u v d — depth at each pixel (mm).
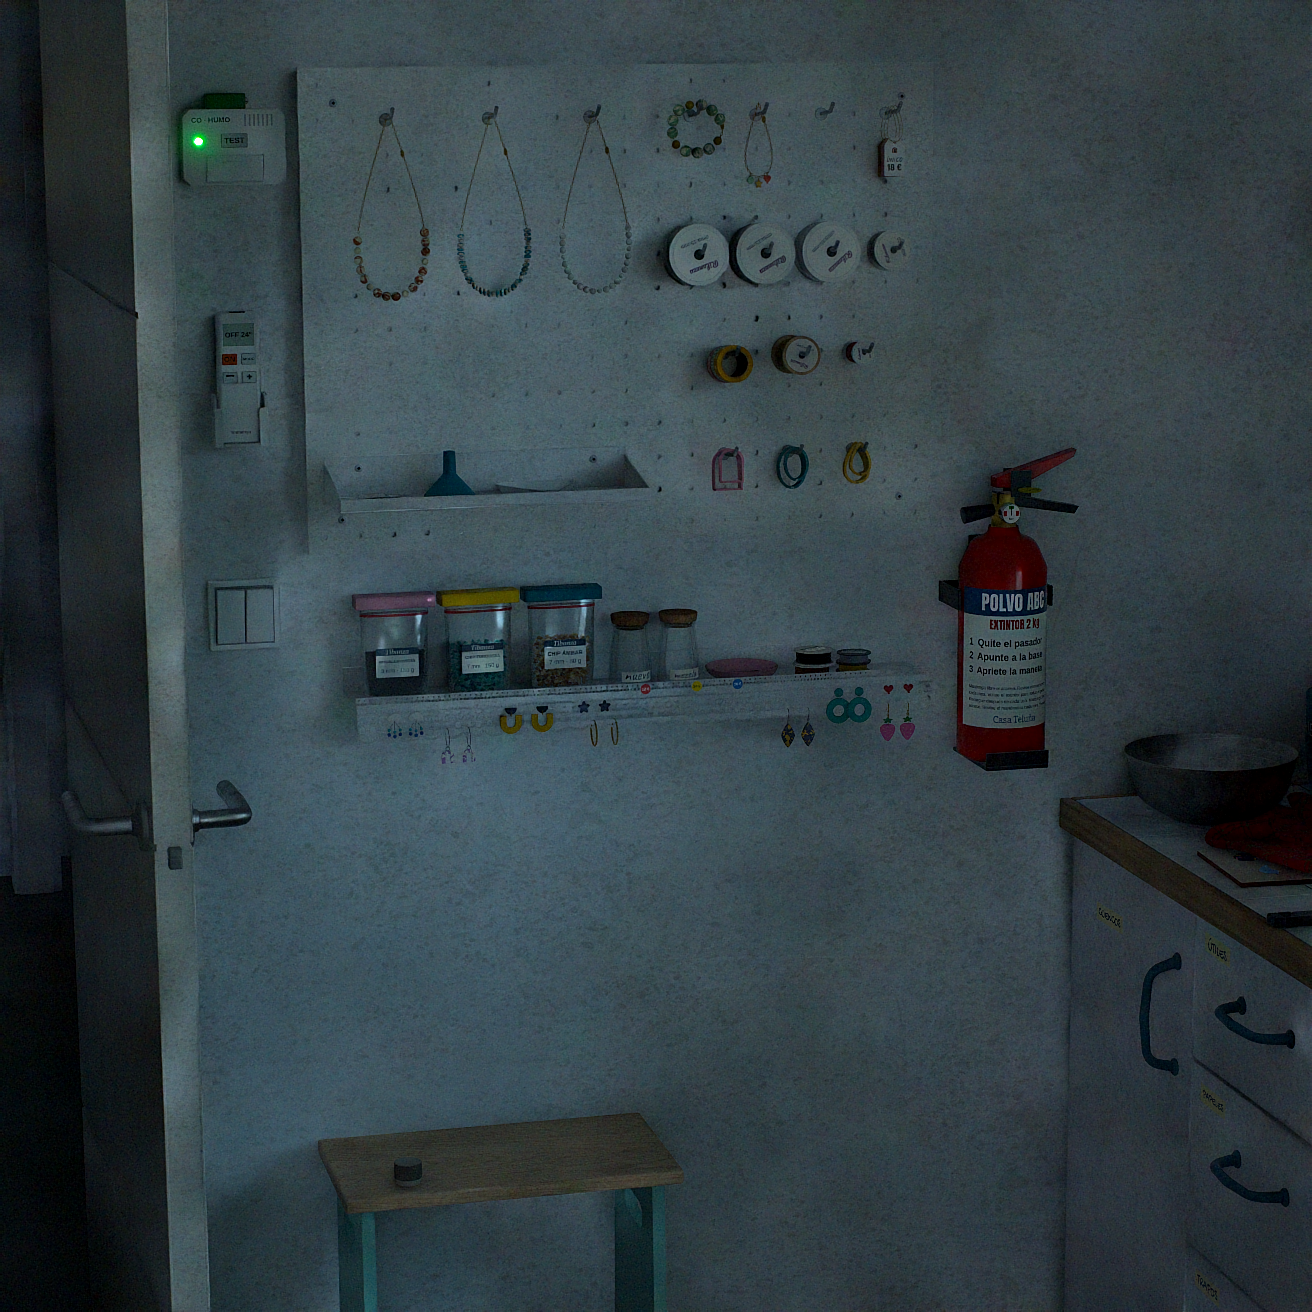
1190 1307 3878
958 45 3987
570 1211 4137
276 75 3796
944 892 4182
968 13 3983
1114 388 4116
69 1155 5319
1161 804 3992
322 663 3934
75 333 3526
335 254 3825
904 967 4187
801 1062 4176
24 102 6627
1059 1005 4250
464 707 3986
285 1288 4063
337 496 3775
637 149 3889
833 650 4085
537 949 4064
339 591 3923
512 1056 4081
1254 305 4141
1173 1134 3904
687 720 3952
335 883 3986
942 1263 4276
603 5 3873
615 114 3875
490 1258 4122
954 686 4135
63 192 3564
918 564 4094
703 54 3913
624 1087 4124
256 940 3975
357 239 3800
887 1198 4240
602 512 3958
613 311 3917
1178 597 4188
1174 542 4173
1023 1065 4253
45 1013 6081
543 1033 4085
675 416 3959
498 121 3843
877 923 4167
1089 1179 4180
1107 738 4199
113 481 3269
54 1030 5978
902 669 4007
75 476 3605
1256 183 4113
